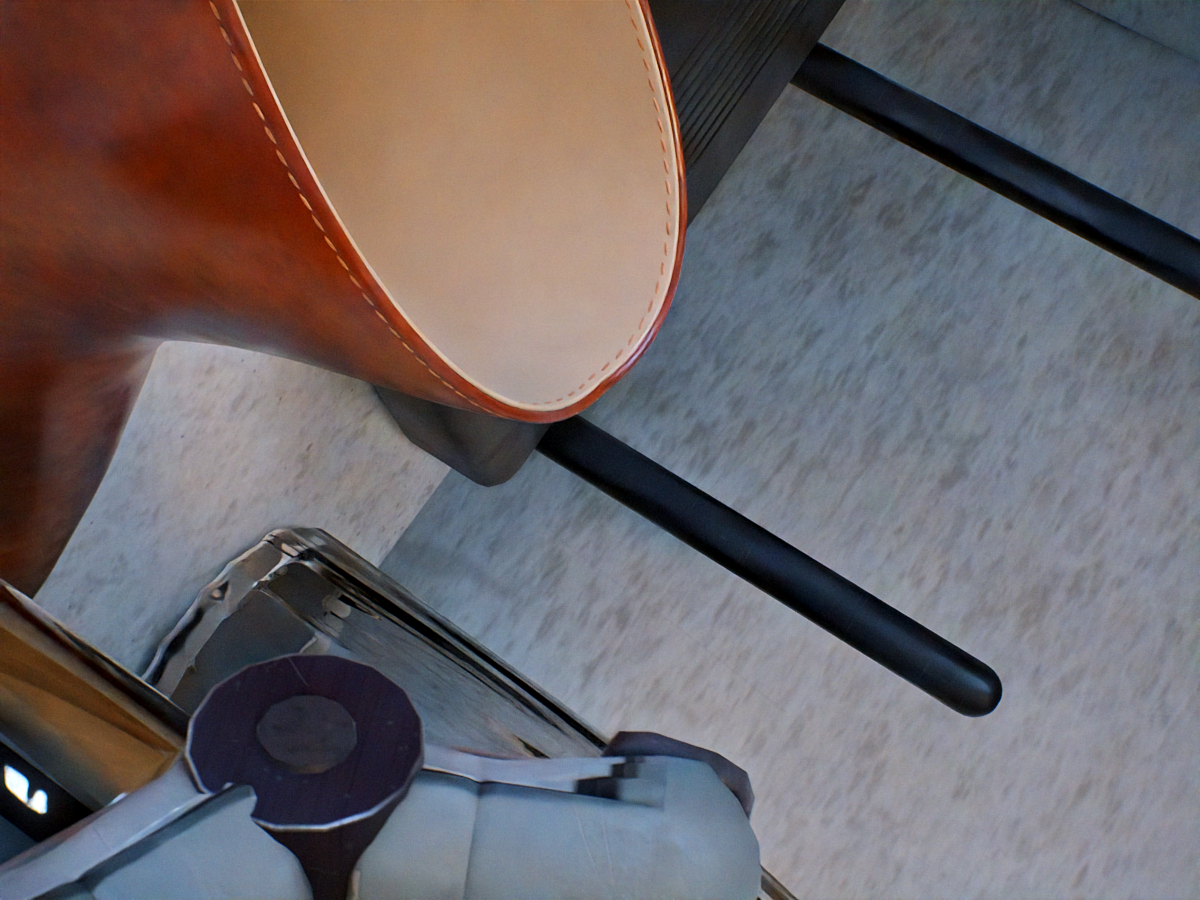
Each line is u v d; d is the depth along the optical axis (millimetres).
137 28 148
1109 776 592
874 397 651
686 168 426
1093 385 647
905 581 624
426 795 98
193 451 354
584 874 97
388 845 97
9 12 156
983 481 636
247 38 143
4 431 233
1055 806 590
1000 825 589
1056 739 598
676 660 619
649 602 628
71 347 210
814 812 595
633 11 186
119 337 205
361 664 105
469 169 203
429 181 206
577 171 197
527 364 192
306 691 102
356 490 444
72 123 160
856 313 665
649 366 663
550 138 198
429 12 200
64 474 253
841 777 599
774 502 639
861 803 595
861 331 662
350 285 156
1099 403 644
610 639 623
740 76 424
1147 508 627
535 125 198
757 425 651
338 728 100
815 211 683
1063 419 643
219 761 97
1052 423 642
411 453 465
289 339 173
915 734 603
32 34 155
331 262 155
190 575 384
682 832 98
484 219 203
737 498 640
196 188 156
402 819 97
